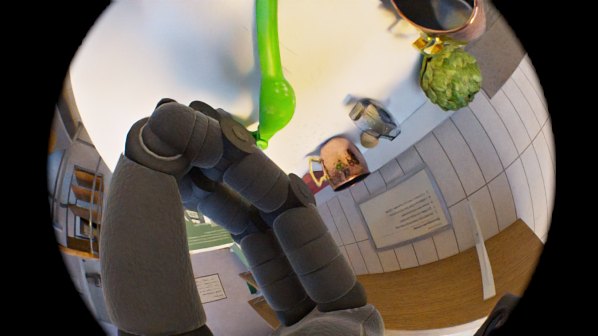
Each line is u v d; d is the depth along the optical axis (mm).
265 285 63
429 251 288
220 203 67
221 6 54
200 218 315
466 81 95
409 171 354
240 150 53
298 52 118
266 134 131
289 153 293
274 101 104
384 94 217
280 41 102
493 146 150
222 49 89
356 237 501
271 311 864
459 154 235
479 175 189
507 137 107
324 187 542
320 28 98
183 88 101
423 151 317
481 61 107
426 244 300
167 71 77
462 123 217
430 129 281
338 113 231
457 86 109
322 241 59
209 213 65
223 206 68
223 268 1795
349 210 527
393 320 159
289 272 68
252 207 81
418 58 148
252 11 68
